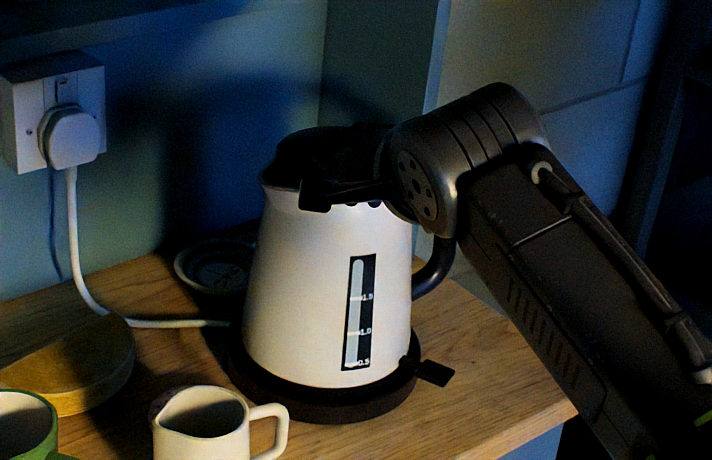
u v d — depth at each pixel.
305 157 1.001
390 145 0.684
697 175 2.000
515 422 1.082
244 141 1.270
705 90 1.885
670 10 1.712
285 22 1.230
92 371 1.043
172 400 0.922
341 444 1.035
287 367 1.043
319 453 1.023
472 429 1.068
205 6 0.953
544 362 0.616
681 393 0.546
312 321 1.017
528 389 1.124
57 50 0.885
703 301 1.911
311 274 1.000
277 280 1.018
